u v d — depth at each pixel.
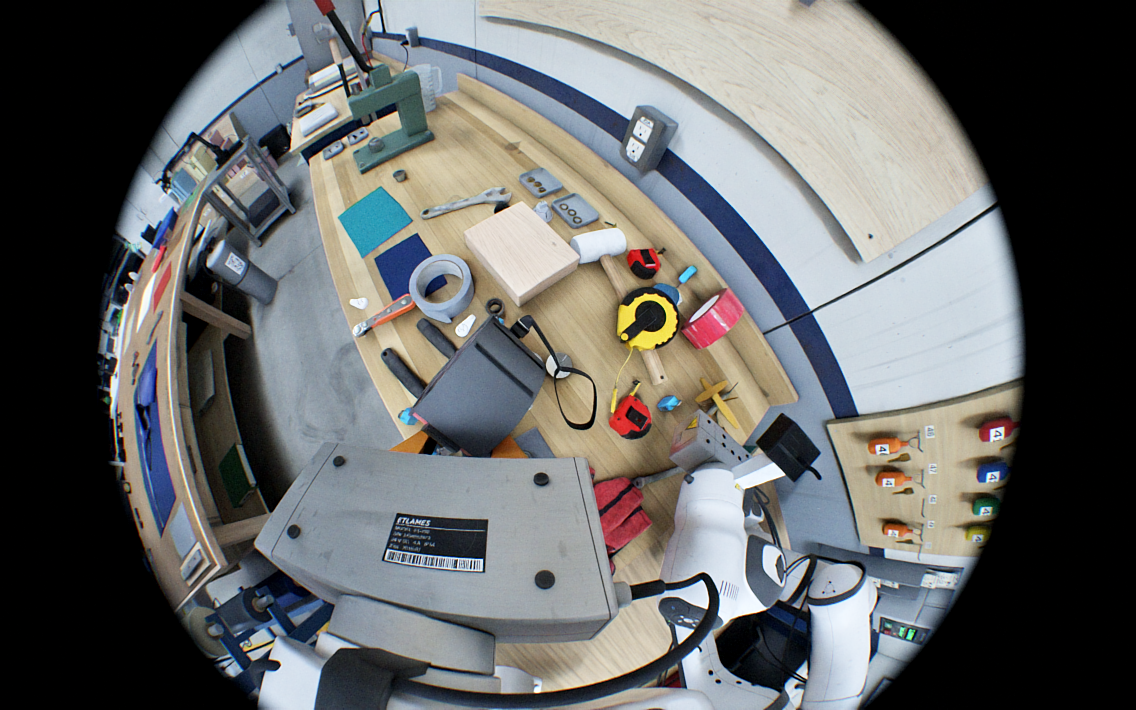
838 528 0.413
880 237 0.159
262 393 1.051
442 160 0.547
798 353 0.398
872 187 0.134
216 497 0.582
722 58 0.171
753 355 0.479
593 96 0.400
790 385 0.431
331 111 0.661
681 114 0.307
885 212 0.135
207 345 0.782
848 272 0.240
